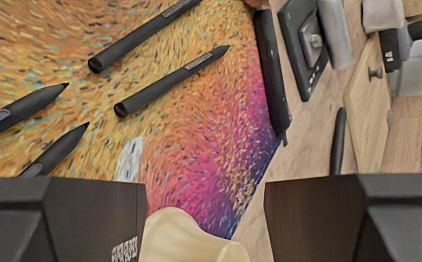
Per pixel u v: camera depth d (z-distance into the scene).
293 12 0.497
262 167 0.415
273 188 0.127
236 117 0.377
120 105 0.243
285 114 0.441
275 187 0.124
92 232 0.076
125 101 0.246
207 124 0.335
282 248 0.113
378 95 0.891
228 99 0.367
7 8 0.195
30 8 0.205
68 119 0.220
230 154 0.363
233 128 0.370
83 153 0.227
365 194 0.054
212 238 0.258
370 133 0.794
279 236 0.118
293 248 0.099
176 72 0.291
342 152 0.607
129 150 0.257
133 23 0.268
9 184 0.055
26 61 0.201
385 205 0.054
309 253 0.084
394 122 1.052
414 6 1.017
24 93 0.199
